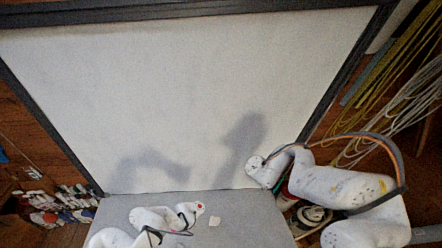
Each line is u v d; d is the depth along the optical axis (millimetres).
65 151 825
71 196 1656
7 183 1637
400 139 1433
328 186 294
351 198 272
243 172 1032
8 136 1265
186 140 824
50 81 594
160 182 1093
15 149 1366
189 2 434
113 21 454
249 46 531
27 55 533
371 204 277
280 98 669
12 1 724
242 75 597
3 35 494
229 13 448
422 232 1203
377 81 774
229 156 922
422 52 923
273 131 797
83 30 491
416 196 1362
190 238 950
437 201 1251
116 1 425
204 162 953
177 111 702
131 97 648
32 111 653
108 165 951
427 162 1290
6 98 1046
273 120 749
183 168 991
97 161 921
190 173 1027
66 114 696
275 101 677
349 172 277
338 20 488
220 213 1050
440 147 1222
